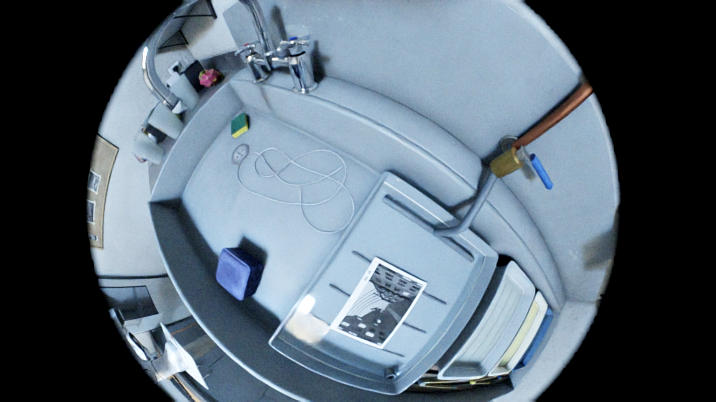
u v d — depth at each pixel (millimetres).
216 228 313
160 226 194
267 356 180
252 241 311
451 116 191
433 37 92
